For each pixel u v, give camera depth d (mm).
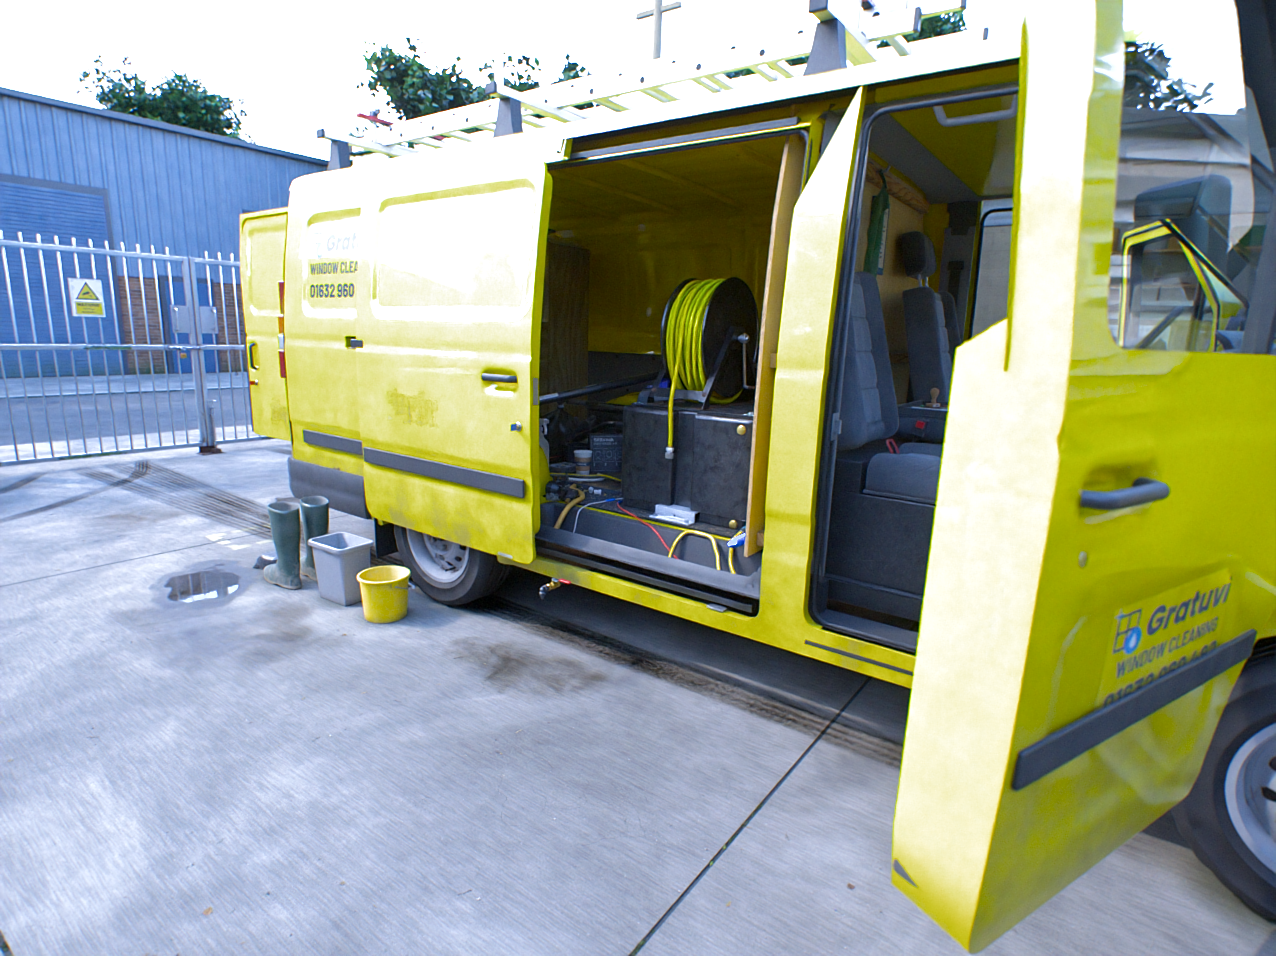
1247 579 1212
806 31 2241
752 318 2856
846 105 1959
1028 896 1007
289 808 1799
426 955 1390
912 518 2046
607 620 3053
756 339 2911
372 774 1949
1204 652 1185
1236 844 1523
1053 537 806
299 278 3450
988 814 896
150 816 1750
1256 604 1268
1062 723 938
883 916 1522
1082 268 751
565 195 3698
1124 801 1132
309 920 1462
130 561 3583
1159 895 1601
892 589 2111
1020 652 841
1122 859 1712
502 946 1417
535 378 2507
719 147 2563
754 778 1989
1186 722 1226
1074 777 1007
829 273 1872
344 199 3205
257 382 4212
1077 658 921
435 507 2908
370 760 2012
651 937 1451
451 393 2721
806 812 1853
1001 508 845
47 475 5444
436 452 2834
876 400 2339
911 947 1445
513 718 2257
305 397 3541
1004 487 840
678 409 2622
